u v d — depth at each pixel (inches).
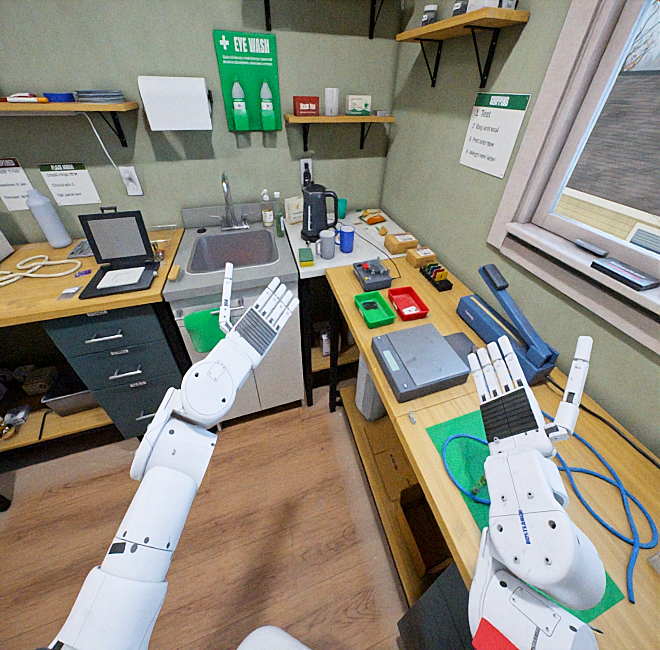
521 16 29.66
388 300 40.66
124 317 42.00
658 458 24.32
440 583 23.67
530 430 13.88
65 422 54.55
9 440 51.61
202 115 46.67
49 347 64.49
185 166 53.97
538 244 30.55
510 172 34.58
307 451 61.30
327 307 84.77
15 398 58.38
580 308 28.84
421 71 48.74
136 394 50.42
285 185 61.75
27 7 38.34
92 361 44.21
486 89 36.38
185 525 50.59
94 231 41.75
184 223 59.39
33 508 52.08
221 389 15.71
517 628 10.13
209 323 44.00
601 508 20.86
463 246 44.29
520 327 29.70
